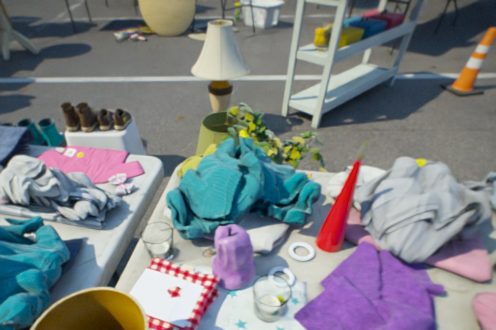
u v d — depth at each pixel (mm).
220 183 642
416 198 564
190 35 4116
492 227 716
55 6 5703
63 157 946
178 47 3824
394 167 640
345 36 2076
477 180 1864
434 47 3663
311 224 732
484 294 543
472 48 3614
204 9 5320
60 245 618
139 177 875
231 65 1924
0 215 772
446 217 561
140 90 2904
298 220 652
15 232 625
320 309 570
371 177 760
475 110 2508
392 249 612
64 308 416
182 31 4112
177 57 3557
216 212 670
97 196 730
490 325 500
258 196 640
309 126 2366
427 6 5205
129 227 749
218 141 1782
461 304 578
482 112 2482
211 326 555
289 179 735
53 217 741
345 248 679
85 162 924
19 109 2658
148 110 2604
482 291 597
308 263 651
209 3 5669
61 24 4739
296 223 665
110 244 698
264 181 661
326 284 591
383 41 2322
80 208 687
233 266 570
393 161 2019
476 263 606
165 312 532
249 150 696
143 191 830
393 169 640
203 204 679
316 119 2296
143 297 552
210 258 665
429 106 2572
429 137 2224
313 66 3280
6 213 764
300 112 2533
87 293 422
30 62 3517
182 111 2581
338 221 615
